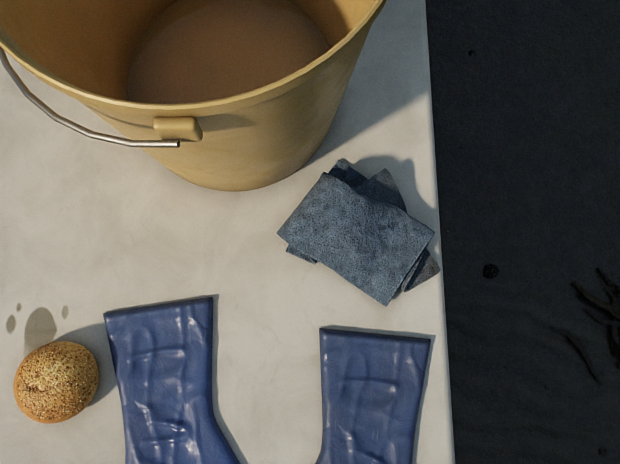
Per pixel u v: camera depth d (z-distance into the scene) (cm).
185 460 46.1
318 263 50.2
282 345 48.6
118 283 50.0
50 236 51.0
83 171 52.3
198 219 51.2
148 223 51.2
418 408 46.8
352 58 33.4
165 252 50.5
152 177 52.1
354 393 47.1
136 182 52.0
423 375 47.4
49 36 37.0
